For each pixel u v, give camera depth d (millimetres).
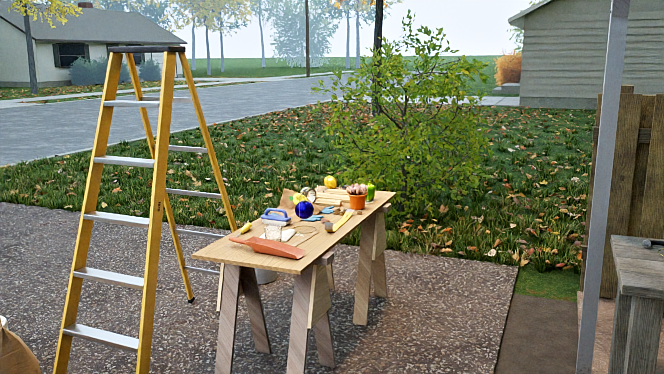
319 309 2719
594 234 2532
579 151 9721
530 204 6335
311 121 14019
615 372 2495
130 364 3093
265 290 4058
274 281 4217
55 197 6744
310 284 2654
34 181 7454
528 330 3486
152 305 2727
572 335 3419
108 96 2927
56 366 2868
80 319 3640
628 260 2163
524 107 16932
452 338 3347
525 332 3462
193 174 7925
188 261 4646
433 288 4061
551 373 3017
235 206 6173
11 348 2229
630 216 3670
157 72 38813
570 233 5152
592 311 2605
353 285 4129
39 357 3184
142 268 4503
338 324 3526
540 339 3375
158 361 3130
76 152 9768
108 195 6772
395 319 3594
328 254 2668
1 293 4054
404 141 5366
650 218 3577
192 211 5967
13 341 2237
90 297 3971
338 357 3141
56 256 4795
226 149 9743
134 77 3076
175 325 3538
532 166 8101
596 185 2486
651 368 1976
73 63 32451
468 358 3127
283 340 3336
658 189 3525
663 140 3458
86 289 4108
